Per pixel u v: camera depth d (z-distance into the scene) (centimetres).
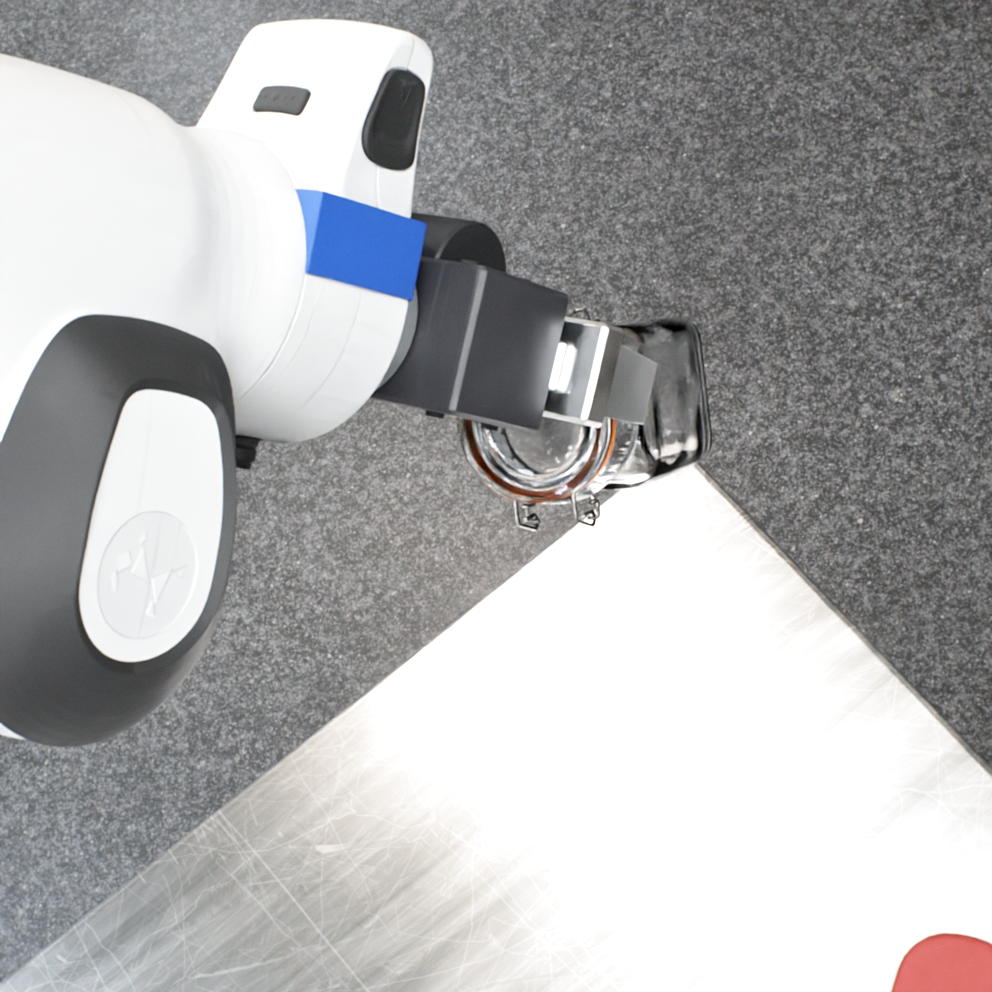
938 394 194.7
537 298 60.5
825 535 191.4
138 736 200.1
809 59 214.9
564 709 99.0
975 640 183.4
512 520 200.1
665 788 96.0
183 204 49.1
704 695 97.5
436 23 229.4
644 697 98.2
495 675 100.6
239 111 57.6
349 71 55.7
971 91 208.3
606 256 210.5
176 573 48.5
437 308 59.1
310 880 98.4
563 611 101.2
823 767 94.6
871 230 204.2
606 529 102.6
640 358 66.1
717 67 217.3
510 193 216.8
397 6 231.9
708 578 100.1
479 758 99.0
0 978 192.6
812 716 95.8
